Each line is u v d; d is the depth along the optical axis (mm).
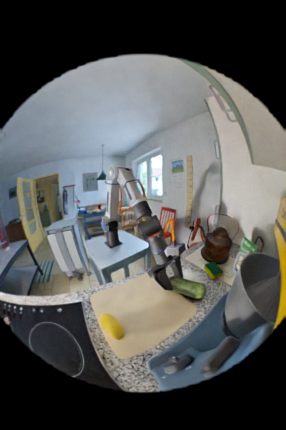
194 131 1027
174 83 297
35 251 1760
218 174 998
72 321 159
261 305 76
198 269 390
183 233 1762
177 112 889
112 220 533
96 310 224
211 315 155
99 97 497
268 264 117
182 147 1333
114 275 1458
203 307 216
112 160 3104
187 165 1366
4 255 415
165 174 1851
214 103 264
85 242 613
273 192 231
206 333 111
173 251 270
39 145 952
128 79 267
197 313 202
